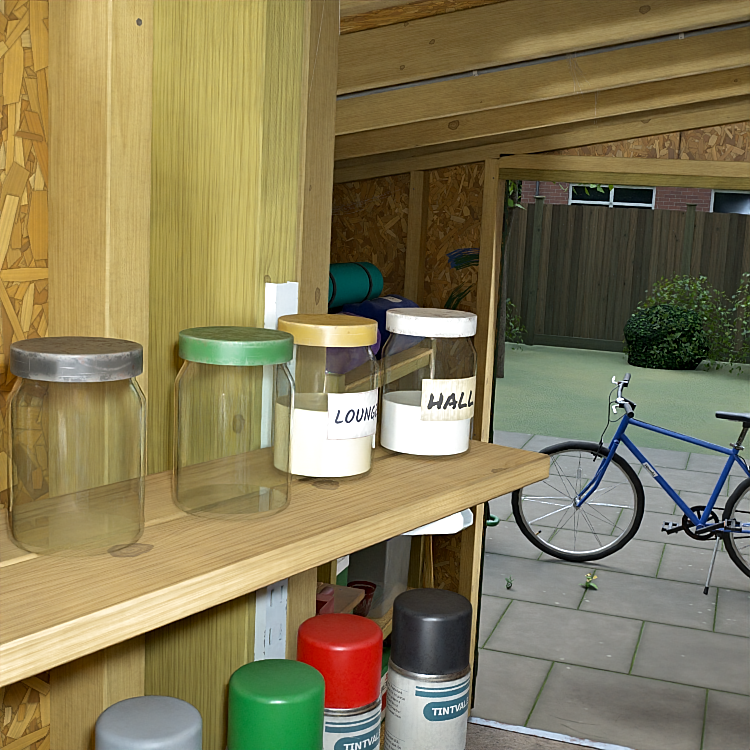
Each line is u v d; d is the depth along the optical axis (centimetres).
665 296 1267.7
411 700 84.0
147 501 66.8
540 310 1398.2
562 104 309.6
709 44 238.1
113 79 83.0
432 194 366.8
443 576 385.0
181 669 91.0
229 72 80.8
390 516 67.4
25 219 87.2
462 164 358.4
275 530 62.4
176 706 66.2
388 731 86.2
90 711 92.3
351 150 331.9
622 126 336.5
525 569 551.2
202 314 85.1
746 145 332.7
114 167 84.2
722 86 295.2
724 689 423.4
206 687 89.4
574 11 187.8
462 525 74.7
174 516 64.4
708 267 1324.3
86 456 89.0
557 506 668.1
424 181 360.8
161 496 68.0
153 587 52.7
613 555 579.6
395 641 84.9
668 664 444.4
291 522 64.0
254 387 82.9
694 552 591.1
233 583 56.4
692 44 239.3
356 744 77.9
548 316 1395.7
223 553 58.0
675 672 437.0
